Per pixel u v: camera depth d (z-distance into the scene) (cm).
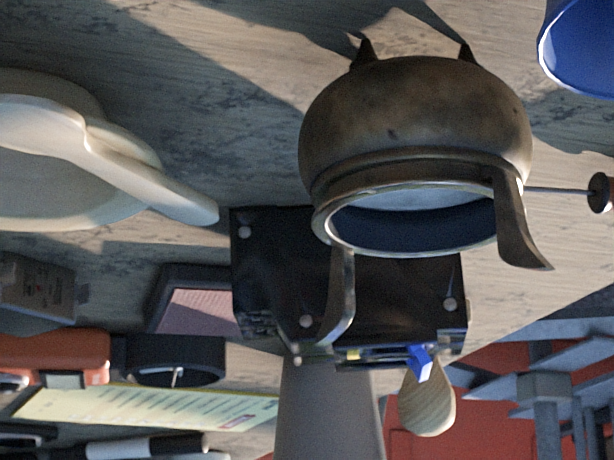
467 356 344.0
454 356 84.0
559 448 233.8
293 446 77.3
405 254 42.8
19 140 39.3
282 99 45.0
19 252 61.0
